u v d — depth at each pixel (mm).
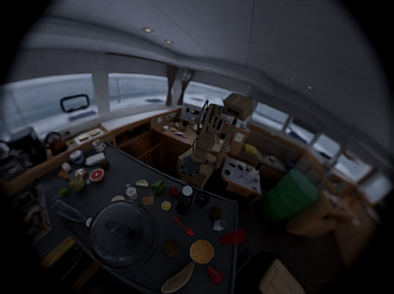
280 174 1895
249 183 1472
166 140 1509
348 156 743
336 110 771
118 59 836
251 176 1621
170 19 388
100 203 405
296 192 891
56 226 186
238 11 257
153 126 1548
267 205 1273
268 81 1353
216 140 1672
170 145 1555
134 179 623
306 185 933
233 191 1677
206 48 825
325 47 196
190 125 1975
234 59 965
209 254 342
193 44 768
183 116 2030
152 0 224
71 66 459
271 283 329
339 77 290
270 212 1187
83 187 426
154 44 797
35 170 257
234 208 593
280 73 839
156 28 488
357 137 716
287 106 1877
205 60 1194
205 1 234
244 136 1824
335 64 235
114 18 294
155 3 246
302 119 1803
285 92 1456
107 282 319
